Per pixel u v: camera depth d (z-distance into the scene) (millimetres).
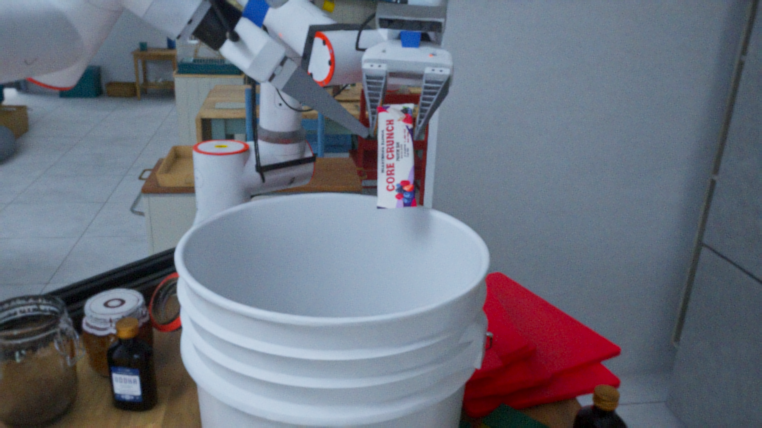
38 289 3177
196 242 657
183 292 599
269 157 1399
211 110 3611
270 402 541
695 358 2253
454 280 716
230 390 555
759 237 1943
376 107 803
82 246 3668
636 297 2560
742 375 2024
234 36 581
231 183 1346
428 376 563
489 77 2153
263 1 639
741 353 2027
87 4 592
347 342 513
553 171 2311
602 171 2339
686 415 2308
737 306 2042
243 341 526
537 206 2351
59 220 4015
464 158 2243
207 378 572
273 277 779
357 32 980
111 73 7835
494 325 1070
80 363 1060
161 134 6095
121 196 4464
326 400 534
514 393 1010
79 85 7465
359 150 3681
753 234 1968
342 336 511
